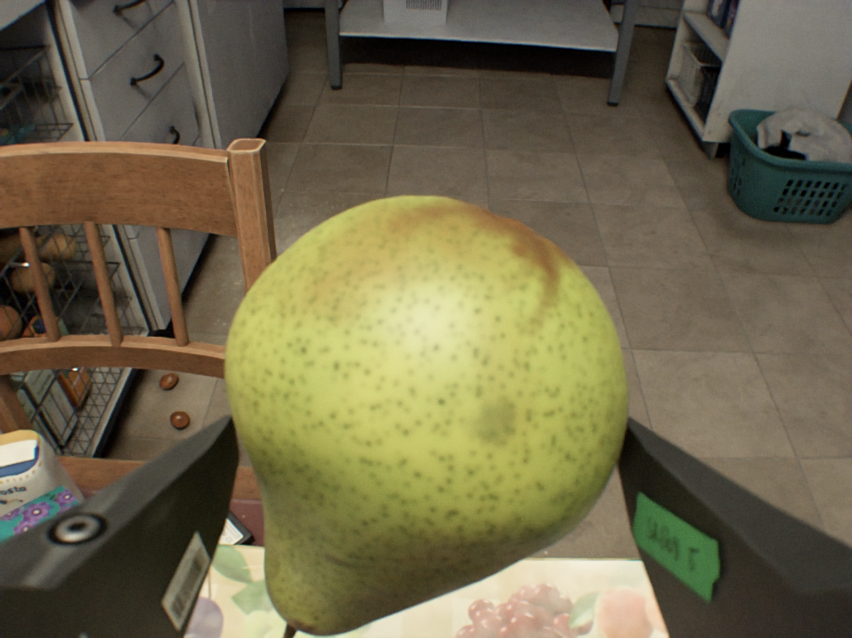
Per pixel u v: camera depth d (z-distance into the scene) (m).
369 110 2.562
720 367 1.583
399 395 0.090
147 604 0.089
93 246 0.618
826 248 1.979
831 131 1.890
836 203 2.111
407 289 0.095
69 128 1.074
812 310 1.753
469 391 0.090
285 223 1.979
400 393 0.090
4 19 0.826
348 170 2.216
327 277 0.100
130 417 1.419
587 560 0.418
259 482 0.117
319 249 0.106
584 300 0.107
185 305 1.697
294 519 0.109
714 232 2.015
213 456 0.110
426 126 2.470
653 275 1.843
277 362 0.097
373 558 0.102
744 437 1.423
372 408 0.090
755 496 0.092
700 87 2.391
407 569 0.103
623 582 0.407
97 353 0.684
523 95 2.711
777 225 2.062
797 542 0.079
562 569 0.413
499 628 0.384
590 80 2.865
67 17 0.989
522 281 0.099
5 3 0.823
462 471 0.090
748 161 1.982
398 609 0.121
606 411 0.103
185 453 0.105
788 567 0.074
